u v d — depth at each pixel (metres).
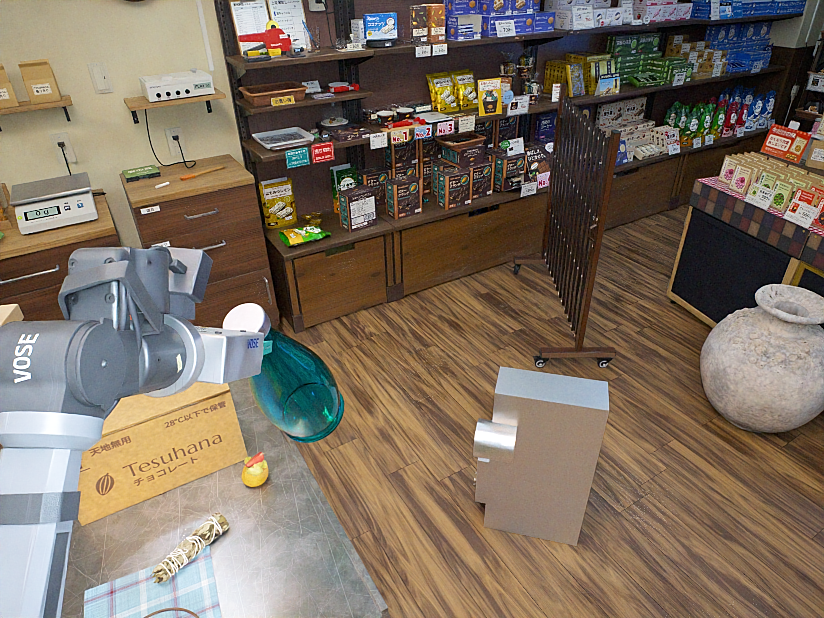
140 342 0.379
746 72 3.896
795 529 1.784
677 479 1.974
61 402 0.305
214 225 2.348
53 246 1.962
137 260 0.390
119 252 0.371
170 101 2.169
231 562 0.876
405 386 2.445
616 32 3.516
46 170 2.268
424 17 2.519
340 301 2.869
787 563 1.684
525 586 1.650
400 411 2.310
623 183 3.638
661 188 3.887
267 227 2.814
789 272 2.233
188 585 0.840
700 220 2.646
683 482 1.962
